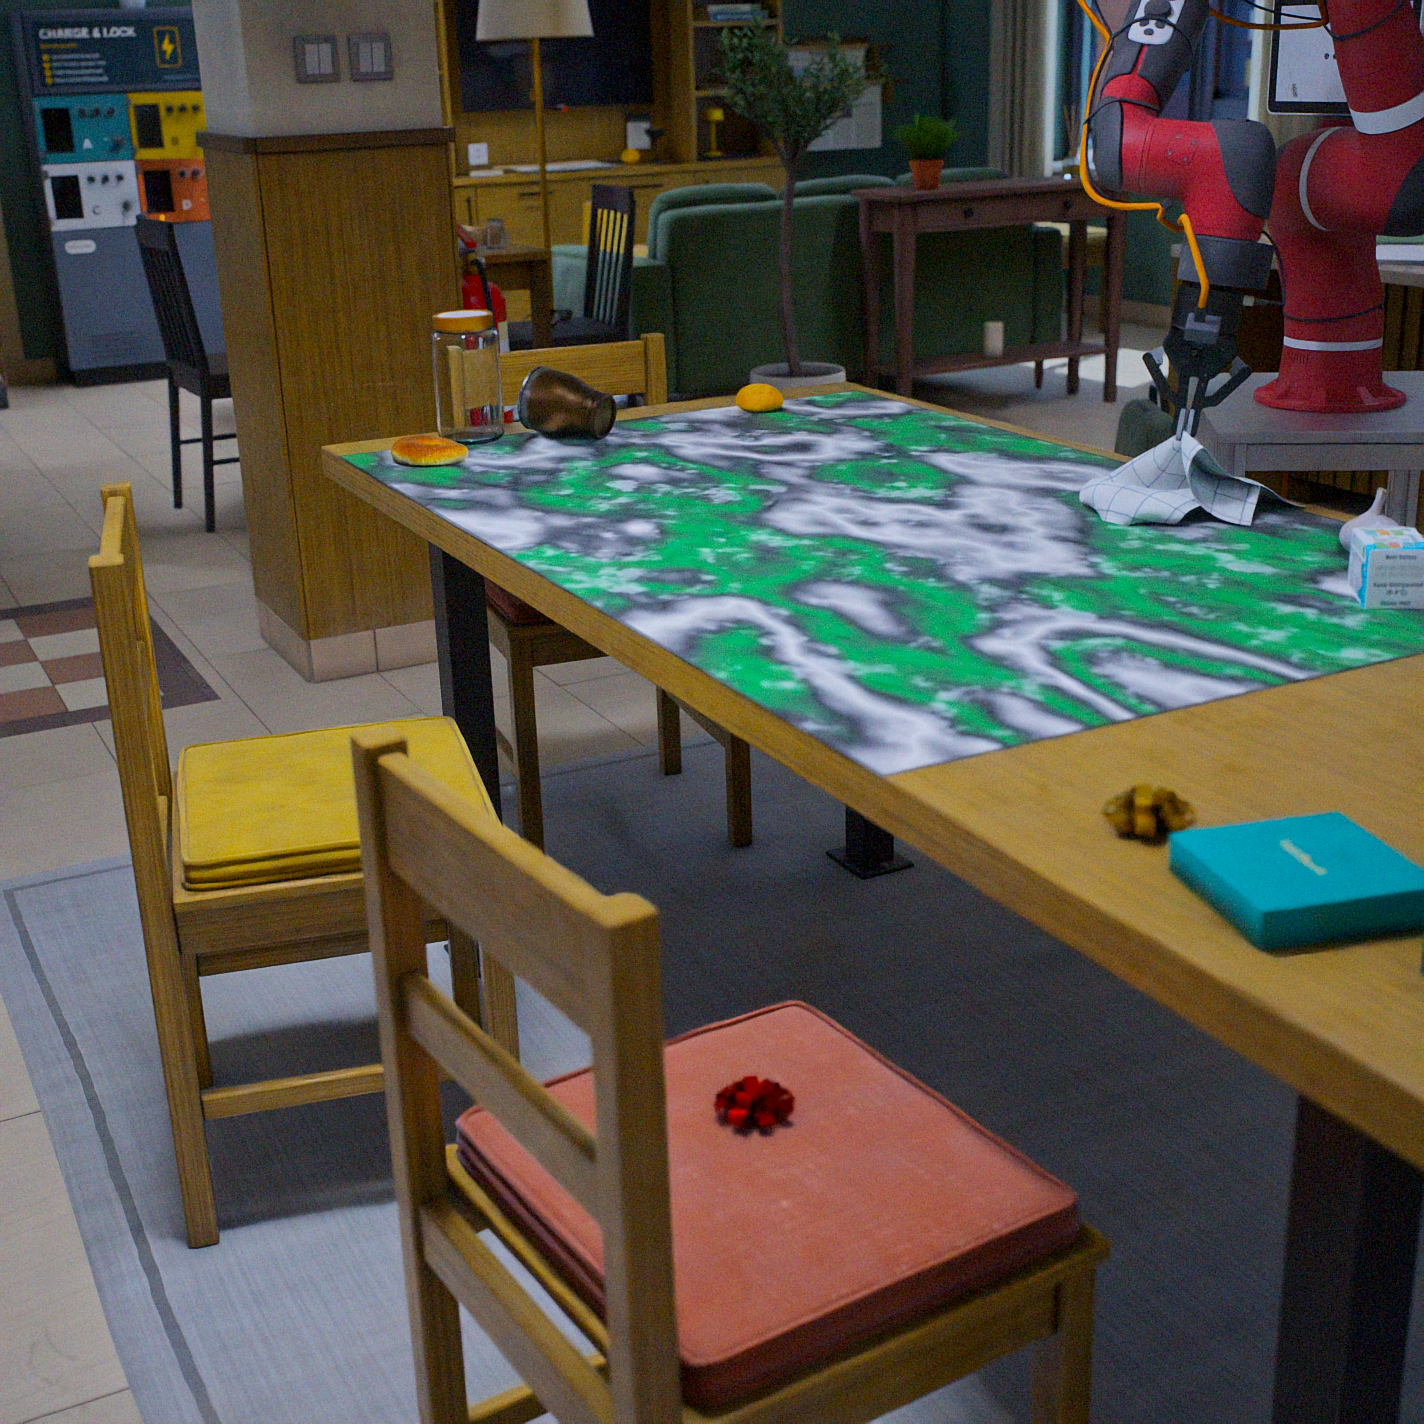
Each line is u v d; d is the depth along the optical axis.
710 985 2.737
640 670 1.842
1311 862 1.217
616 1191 1.149
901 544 2.116
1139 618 1.823
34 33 7.453
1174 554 2.039
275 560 4.185
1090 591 1.915
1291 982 1.124
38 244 7.981
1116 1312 2.012
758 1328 1.267
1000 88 9.009
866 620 1.845
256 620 4.600
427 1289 1.537
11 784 3.605
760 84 5.623
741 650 1.767
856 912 2.950
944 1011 2.642
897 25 9.540
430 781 1.328
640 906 1.102
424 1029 1.416
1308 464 2.541
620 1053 1.110
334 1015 2.687
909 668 1.701
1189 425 2.161
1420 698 1.586
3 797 3.542
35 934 2.969
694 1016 2.653
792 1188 1.409
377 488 2.535
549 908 1.165
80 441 6.843
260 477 4.169
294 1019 2.679
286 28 3.713
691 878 3.089
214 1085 2.514
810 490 2.382
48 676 4.237
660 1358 1.194
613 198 5.959
